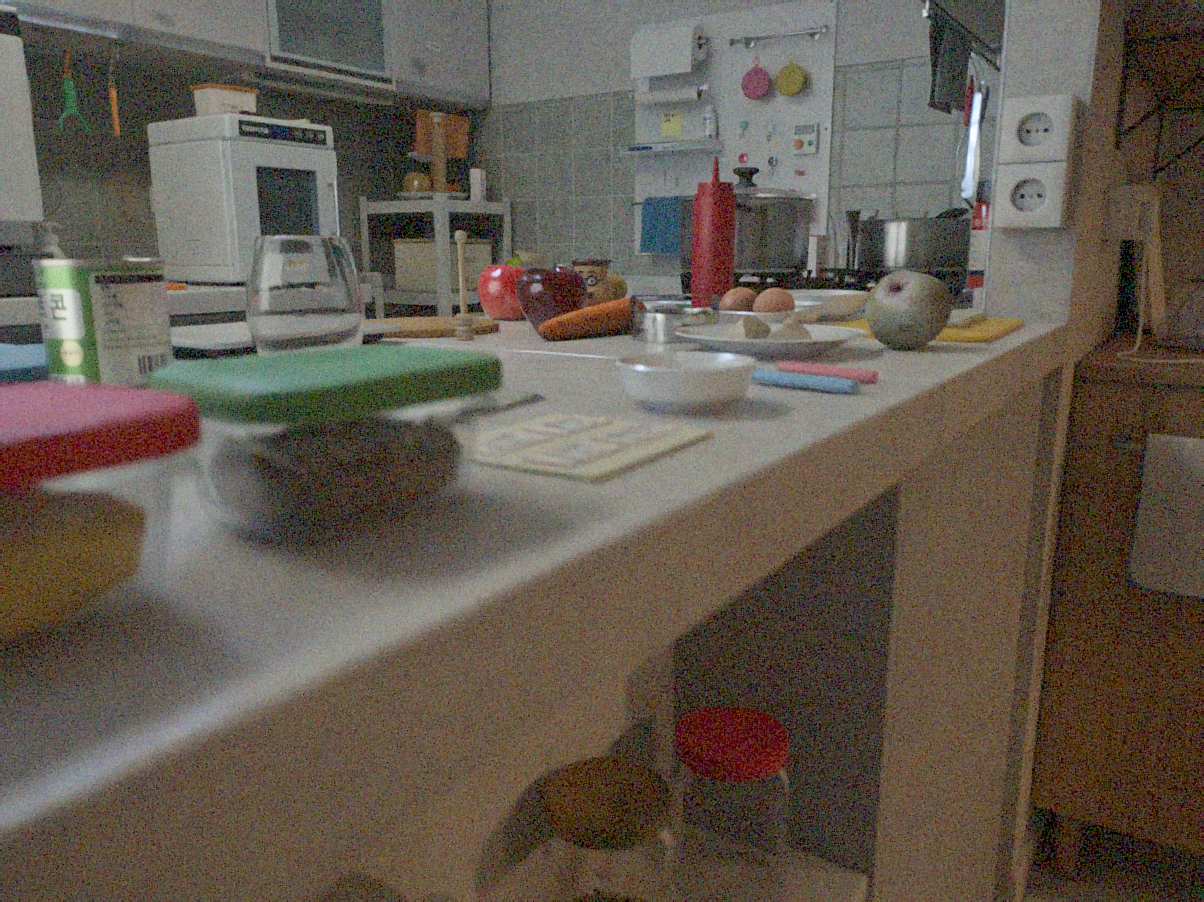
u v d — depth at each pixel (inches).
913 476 26.65
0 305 69.29
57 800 6.19
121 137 103.23
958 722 36.78
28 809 6.07
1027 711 48.63
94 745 6.82
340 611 9.34
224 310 84.96
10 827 5.93
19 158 70.45
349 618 9.16
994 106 97.57
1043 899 53.52
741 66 111.85
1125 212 51.55
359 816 8.43
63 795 6.24
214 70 104.74
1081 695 51.46
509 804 23.93
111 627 8.96
